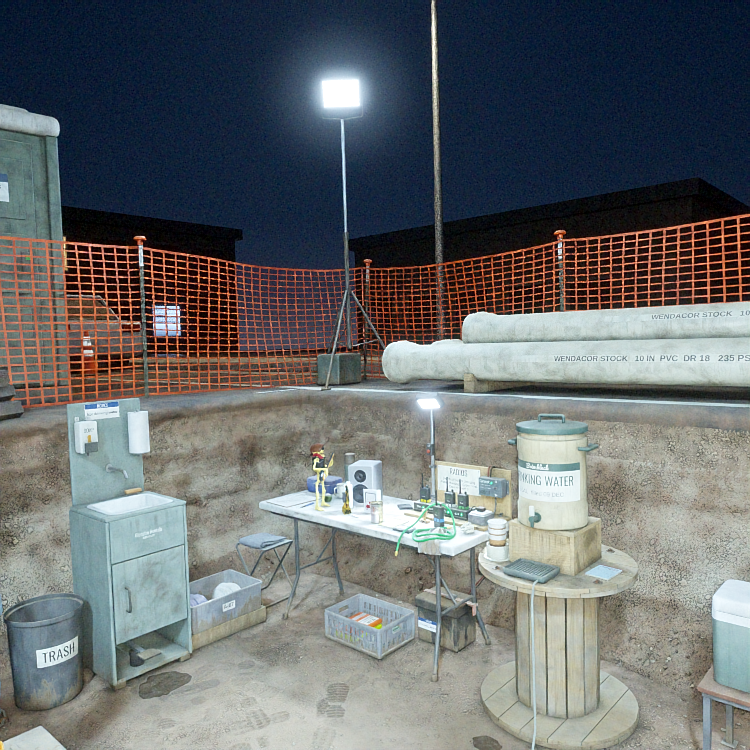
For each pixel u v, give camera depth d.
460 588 4.147
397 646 3.632
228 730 2.928
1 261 4.708
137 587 3.354
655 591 3.469
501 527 3.039
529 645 2.943
